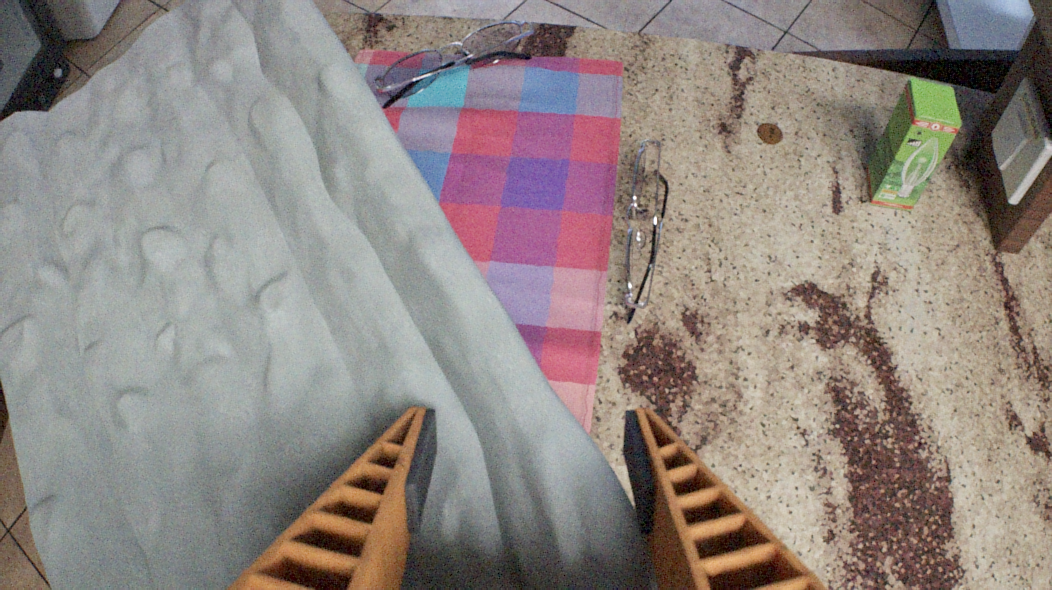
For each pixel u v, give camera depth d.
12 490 1.396
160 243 0.229
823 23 2.029
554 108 0.646
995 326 0.547
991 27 1.723
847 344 0.542
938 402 0.519
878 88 0.665
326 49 0.223
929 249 0.581
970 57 0.861
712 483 0.128
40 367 0.210
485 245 0.582
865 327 0.549
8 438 1.452
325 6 2.060
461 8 2.040
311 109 0.222
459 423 0.169
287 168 0.220
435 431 0.163
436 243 0.181
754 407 0.521
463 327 0.171
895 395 0.522
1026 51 0.526
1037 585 0.448
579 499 0.145
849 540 0.474
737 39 1.985
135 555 0.183
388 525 0.118
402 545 0.130
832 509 0.485
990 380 0.526
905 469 0.496
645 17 2.021
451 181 0.611
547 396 0.159
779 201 0.602
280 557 0.105
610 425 0.516
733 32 1.999
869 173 0.607
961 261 0.576
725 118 0.643
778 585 0.095
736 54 0.681
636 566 0.137
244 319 0.208
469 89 0.655
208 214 0.229
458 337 0.172
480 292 0.174
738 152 0.625
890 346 0.541
